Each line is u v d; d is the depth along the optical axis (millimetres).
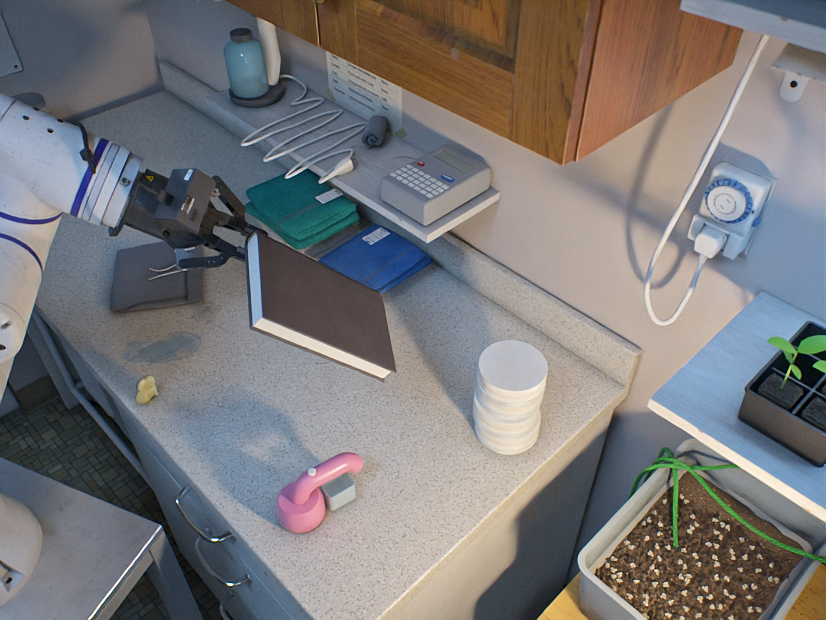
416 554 1021
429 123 1318
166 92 2012
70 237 1543
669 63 752
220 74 1803
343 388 1240
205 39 1772
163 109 1943
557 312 1276
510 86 706
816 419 764
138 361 1285
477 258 1368
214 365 1279
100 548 1091
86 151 826
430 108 1296
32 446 2205
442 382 1250
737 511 1109
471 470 1121
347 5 824
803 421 761
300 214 1436
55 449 2196
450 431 1174
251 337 1329
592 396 1227
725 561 1050
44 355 2144
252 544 1032
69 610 1024
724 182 904
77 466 2152
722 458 1115
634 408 1290
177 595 1224
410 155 1352
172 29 1871
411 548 1027
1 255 823
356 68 1395
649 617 992
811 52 619
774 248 945
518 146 1185
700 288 1060
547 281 1293
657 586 1024
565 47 639
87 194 847
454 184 1199
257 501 1082
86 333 1337
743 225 922
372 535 1042
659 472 1095
